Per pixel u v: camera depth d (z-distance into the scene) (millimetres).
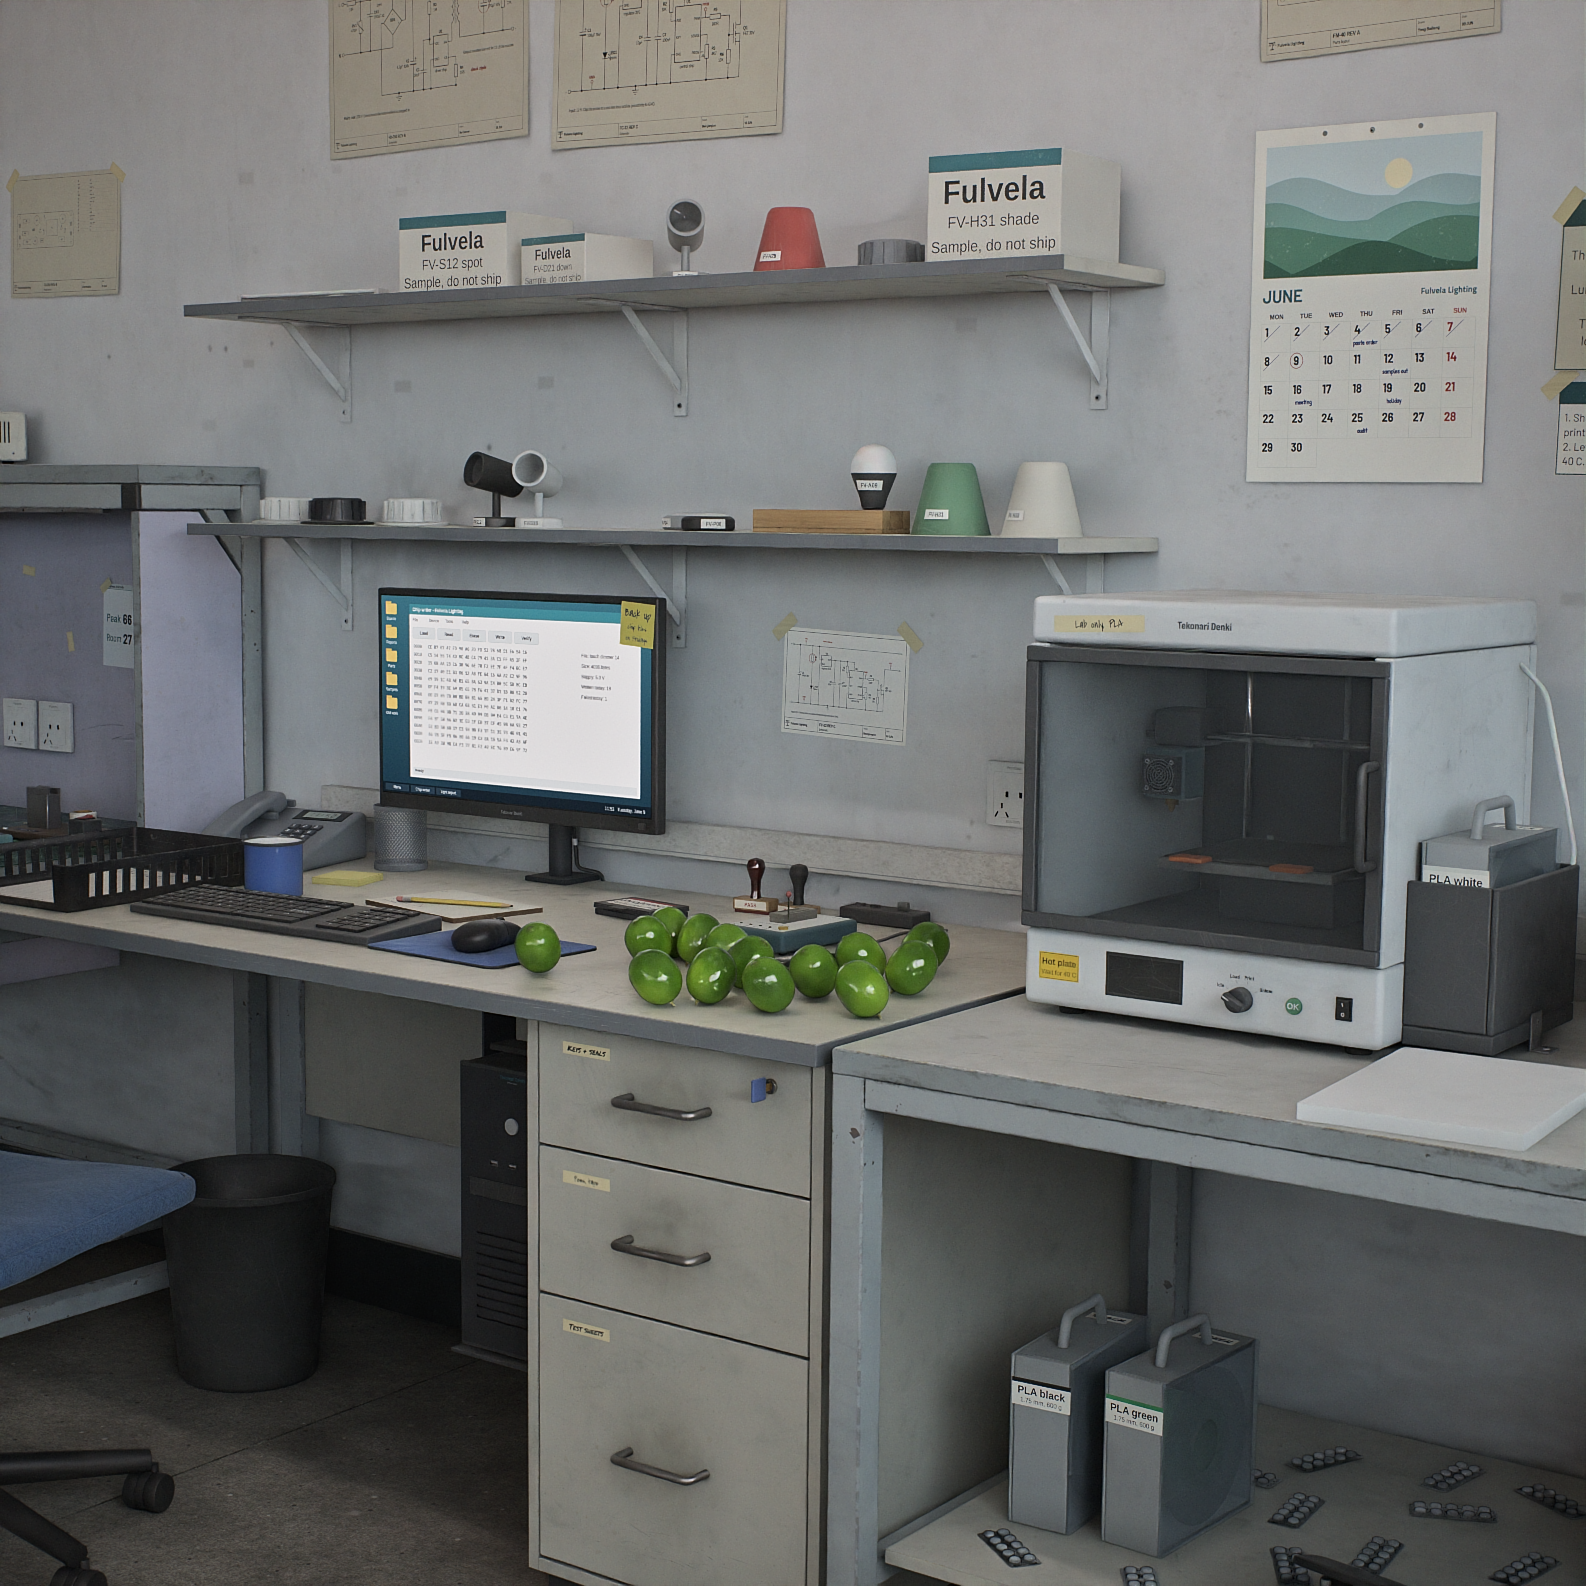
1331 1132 2310
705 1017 2782
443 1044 3924
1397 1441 3031
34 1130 4606
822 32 3442
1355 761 2969
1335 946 2590
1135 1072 2531
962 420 3363
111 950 4027
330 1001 4066
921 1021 2807
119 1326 4046
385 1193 4138
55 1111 4633
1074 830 2843
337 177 4007
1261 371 3099
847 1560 2681
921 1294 2868
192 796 4087
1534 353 2902
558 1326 2940
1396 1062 2513
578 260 3462
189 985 4382
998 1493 2861
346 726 4099
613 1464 2908
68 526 4385
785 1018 2781
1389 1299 3108
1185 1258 3238
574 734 3596
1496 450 2938
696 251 3600
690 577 3656
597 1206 2888
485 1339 3145
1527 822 2867
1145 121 3168
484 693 3692
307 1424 3626
